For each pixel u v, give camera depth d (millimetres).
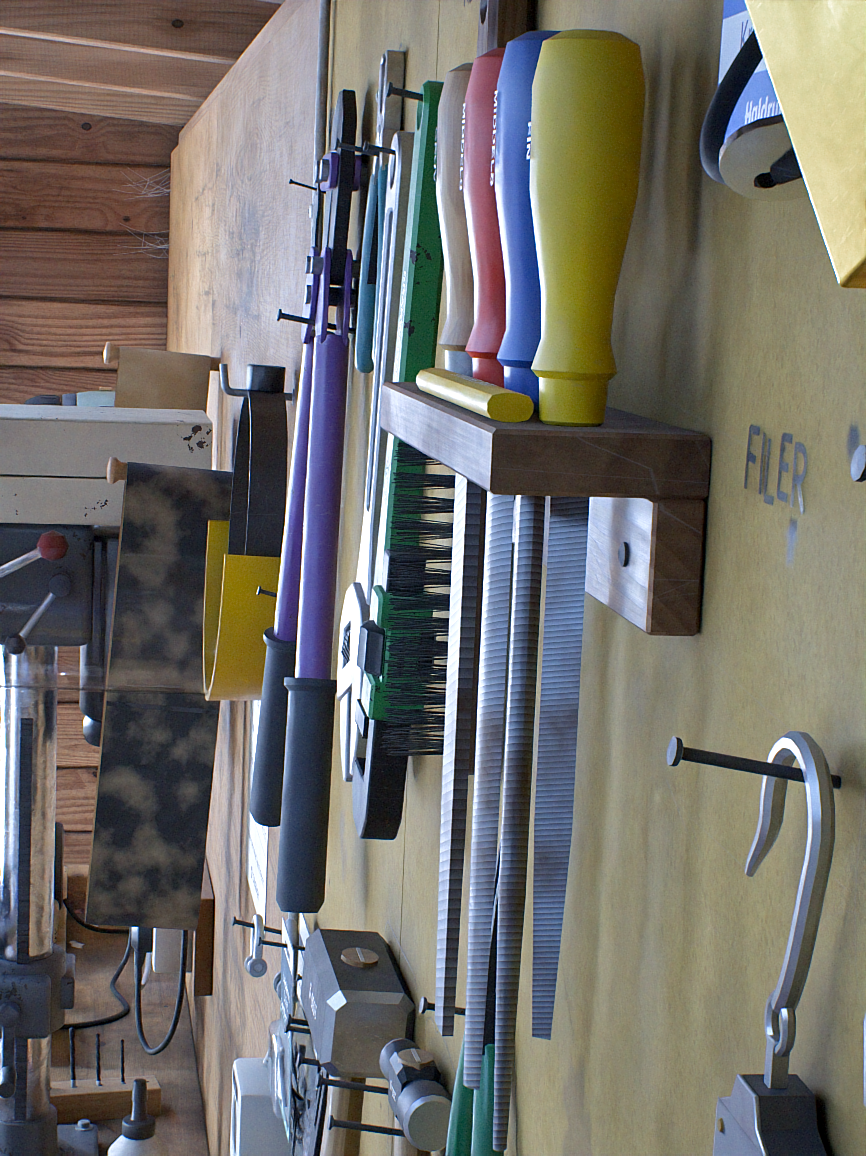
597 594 593
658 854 579
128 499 1905
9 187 3959
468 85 633
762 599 495
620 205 539
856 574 436
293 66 1649
